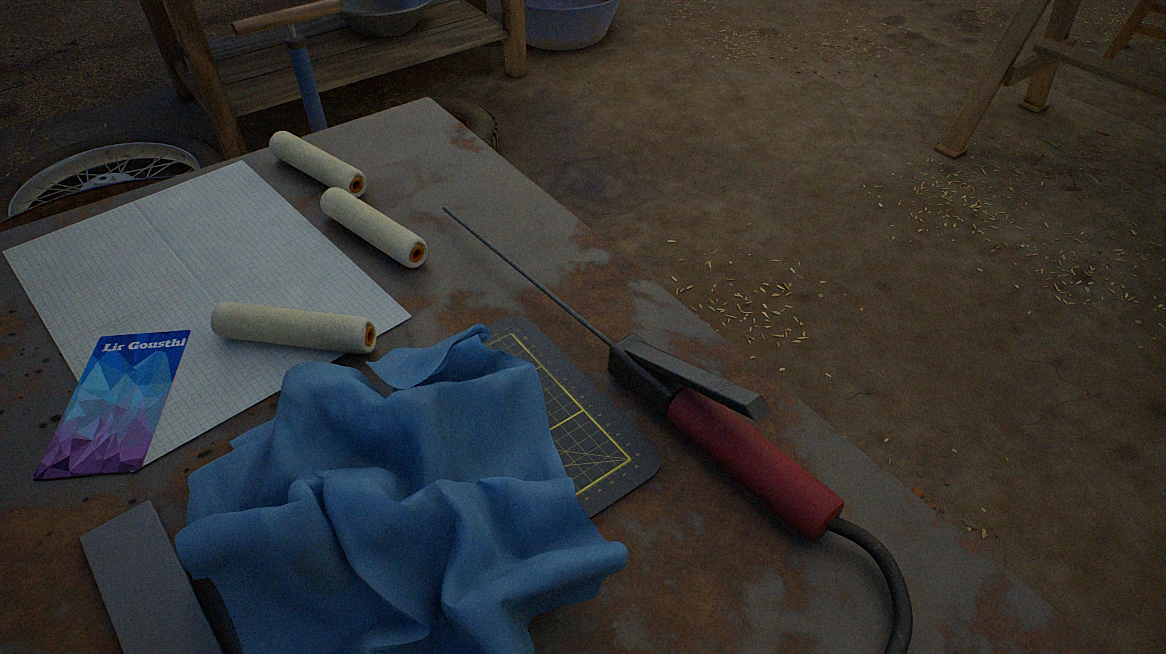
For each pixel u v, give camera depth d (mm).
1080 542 1314
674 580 414
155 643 380
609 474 459
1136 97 2506
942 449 1454
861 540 416
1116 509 1363
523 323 553
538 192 682
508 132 2292
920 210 2024
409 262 592
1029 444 1465
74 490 451
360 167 708
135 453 468
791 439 485
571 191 2069
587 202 2032
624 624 396
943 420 1506
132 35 2765
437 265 606
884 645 390
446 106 2232
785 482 426
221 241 622
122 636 382
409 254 588
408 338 546
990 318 1722
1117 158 2228
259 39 2377
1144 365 1622
